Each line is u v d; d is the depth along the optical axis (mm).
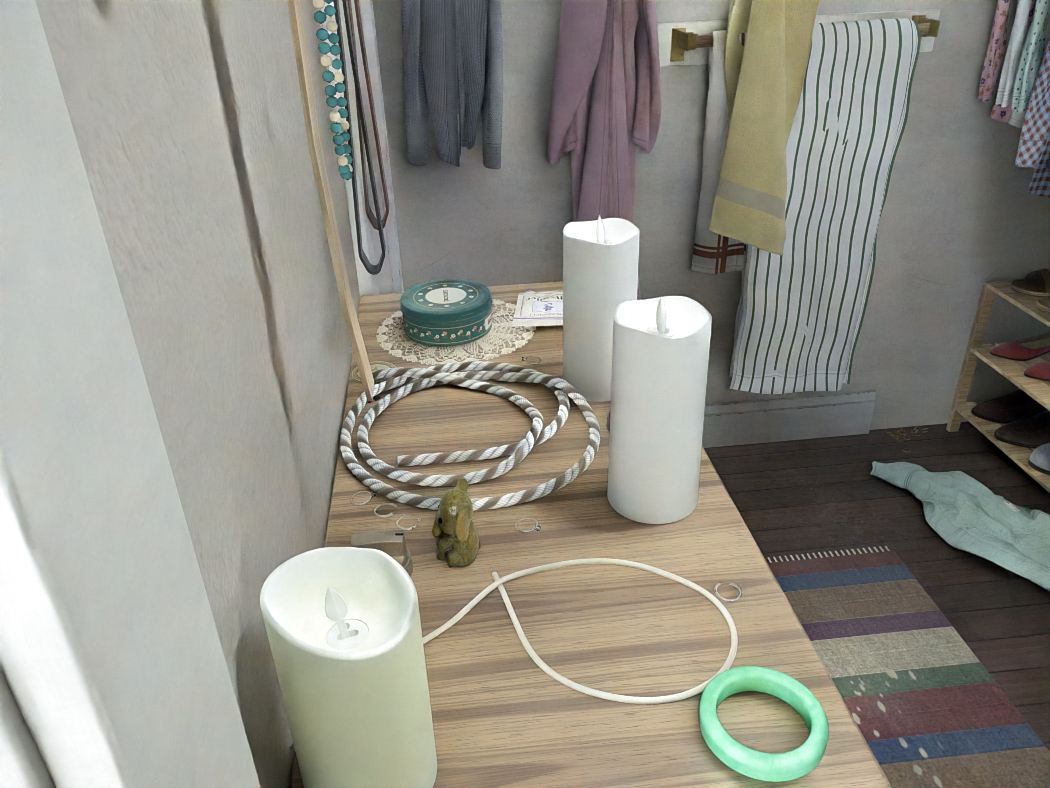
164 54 385
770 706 540
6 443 185
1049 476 2137
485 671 572
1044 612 1854
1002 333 2400
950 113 2071
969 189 2174
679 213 2116
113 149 314
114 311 250
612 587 639
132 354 262
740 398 2408
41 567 197
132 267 323
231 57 518
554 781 498
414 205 2031
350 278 1079
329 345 838
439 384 928
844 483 2286
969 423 2531
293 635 404
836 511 2181
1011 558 1937
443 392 912
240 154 520
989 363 2283
